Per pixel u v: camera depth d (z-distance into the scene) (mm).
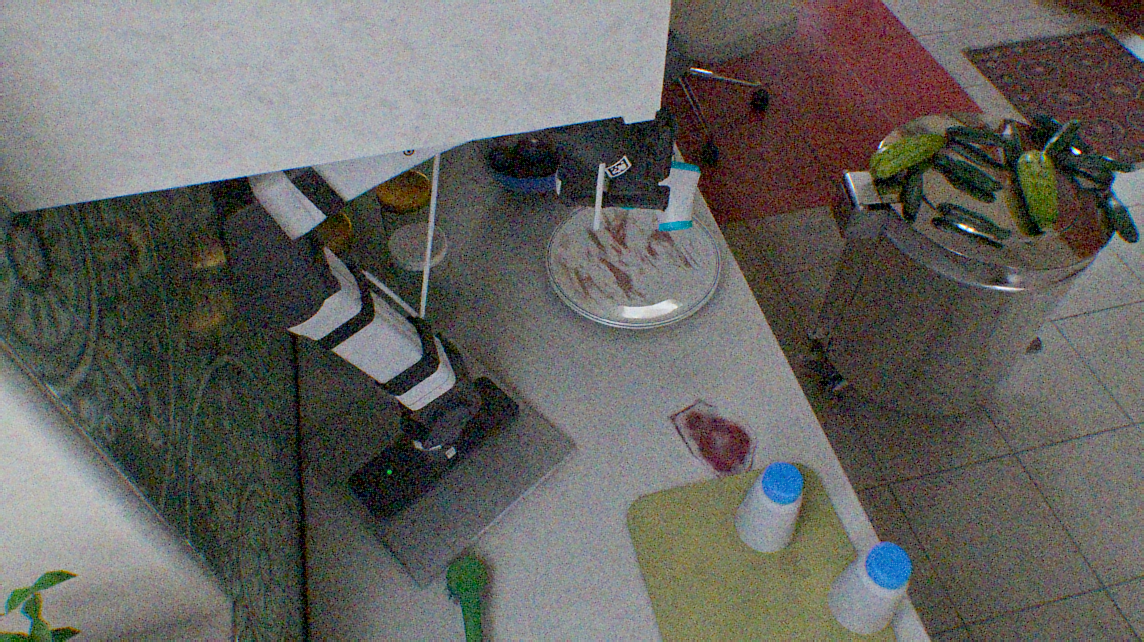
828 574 832
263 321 604
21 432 394
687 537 858
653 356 1013
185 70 358
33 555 479
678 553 847
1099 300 2231
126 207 540
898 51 2991
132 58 348
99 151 377
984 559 1768
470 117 413
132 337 507
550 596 824
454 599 812
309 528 871
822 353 2061
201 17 342
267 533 734
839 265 1789
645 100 432
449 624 806
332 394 980
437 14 366
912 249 1578
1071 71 2897
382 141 411
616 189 710
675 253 1107
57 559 489
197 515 562
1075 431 1969
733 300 1070
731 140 2671
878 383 1861
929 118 1755
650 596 819
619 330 1040
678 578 831
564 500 890
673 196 813
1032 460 1920
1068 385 2054
